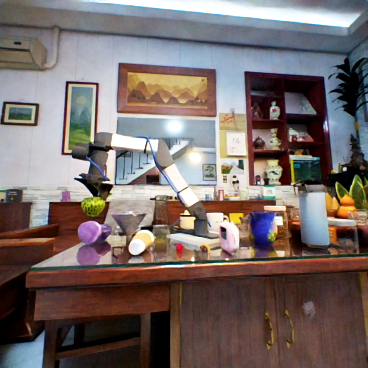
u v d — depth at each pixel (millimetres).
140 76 2177
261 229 646
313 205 609
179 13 2056
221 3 2076
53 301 471
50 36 2125
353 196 1451
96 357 810
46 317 465
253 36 2258
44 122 2010
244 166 2197
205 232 768
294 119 2482
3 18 2012
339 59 2515
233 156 2193
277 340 591
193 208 761
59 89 2068
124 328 991
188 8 2128
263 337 589
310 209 612
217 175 2149
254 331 588
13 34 2083
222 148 2189
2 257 941
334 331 615
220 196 1943
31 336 901
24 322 921
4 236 1172
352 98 2259
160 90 2183
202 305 580
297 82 2461
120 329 984
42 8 1910
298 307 611
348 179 1956
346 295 633
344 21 2298
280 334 594
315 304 618
